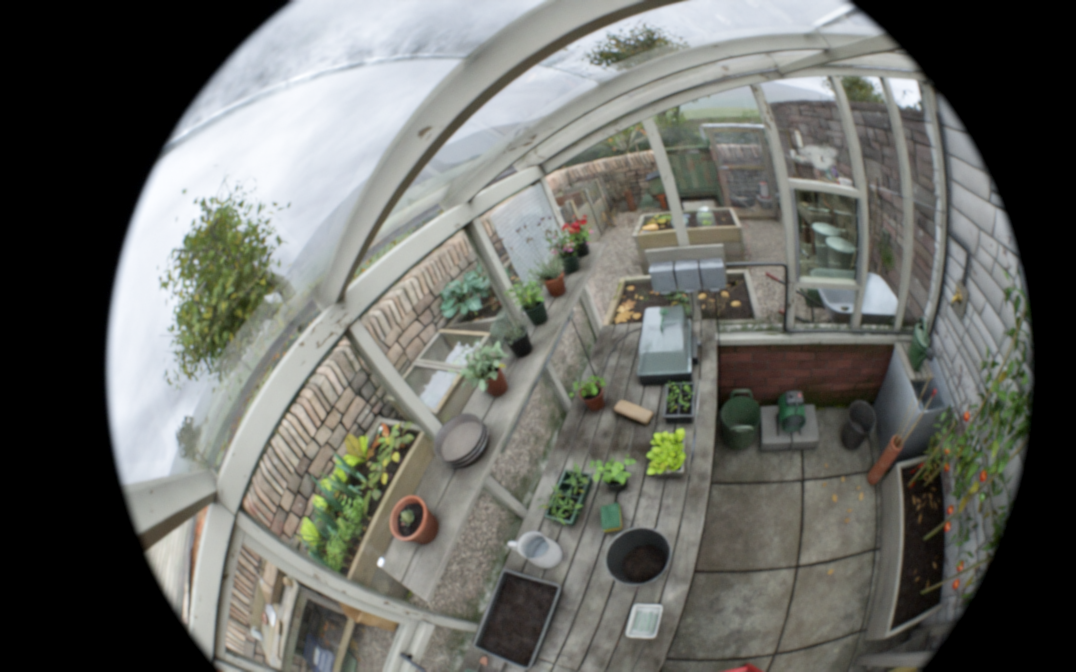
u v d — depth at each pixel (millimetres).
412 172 304
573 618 792
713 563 1375
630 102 947
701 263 1388
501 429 799
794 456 1609
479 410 882
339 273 476
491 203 1045
